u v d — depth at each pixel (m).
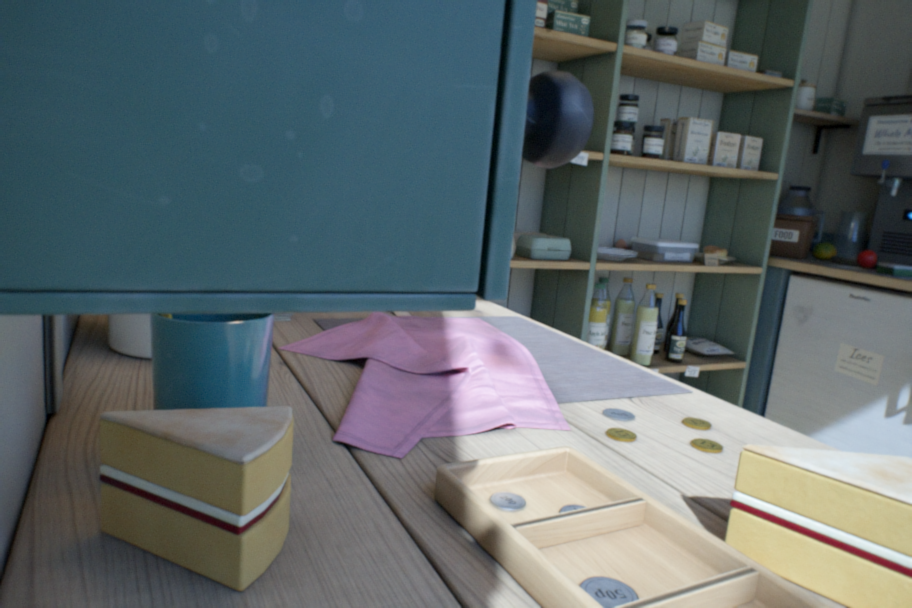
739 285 2.538
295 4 0.114
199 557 0.301
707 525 0.392
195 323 0.375
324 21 0.117
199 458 0.293
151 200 0.111
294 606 0.288
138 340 0.605
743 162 2.380
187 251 0.115
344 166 0.123
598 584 0.310
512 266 1.987
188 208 0.113
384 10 0.121
